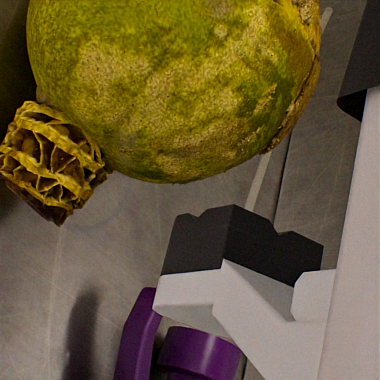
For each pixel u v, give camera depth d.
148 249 0.410
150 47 0.294
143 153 0.314
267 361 0.101
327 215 0.482
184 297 0.122
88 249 0.377
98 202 0.386
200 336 0.384
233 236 0.120
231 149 0.324
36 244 0.353
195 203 0.445
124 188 0.402
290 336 0.099
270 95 0.313
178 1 0.292
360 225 0.086
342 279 0.086
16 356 0.338
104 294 0.382
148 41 0.293
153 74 0.297
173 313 0.128
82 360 0.366
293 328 0.099
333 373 0.082
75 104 0.308
